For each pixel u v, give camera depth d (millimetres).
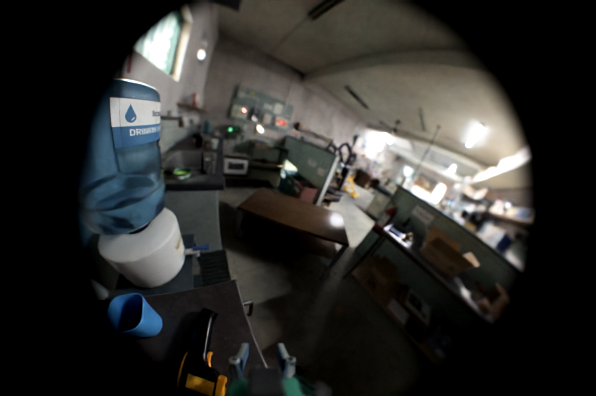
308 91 2904
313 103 3185
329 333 762
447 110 1427
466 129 1470
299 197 2153
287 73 2380
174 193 529
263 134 2958
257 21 991
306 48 1531
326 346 668
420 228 1100
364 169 6463
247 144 2925
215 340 156
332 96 3324
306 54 1710
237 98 2194
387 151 7108
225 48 1473
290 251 1428
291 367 104
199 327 149
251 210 1167
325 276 1264
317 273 1272
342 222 1536
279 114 2898
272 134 3083
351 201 3671
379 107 2893
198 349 117
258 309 793
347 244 1202
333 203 3088
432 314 854
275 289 986
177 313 161
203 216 698
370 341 730
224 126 2397
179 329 140
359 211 3199
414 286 1080
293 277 1149
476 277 606
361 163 5847
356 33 940
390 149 6833
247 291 886
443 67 657
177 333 132
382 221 1348
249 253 1215
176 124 917
